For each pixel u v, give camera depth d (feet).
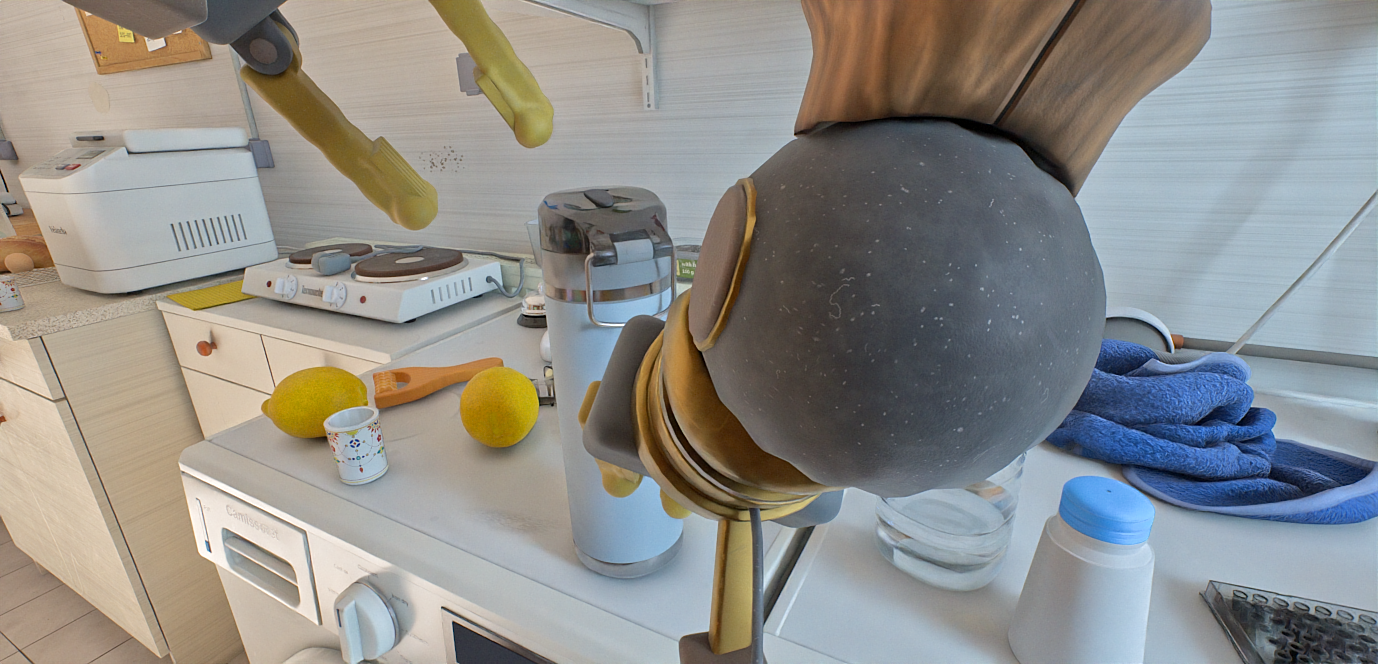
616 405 0.628
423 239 4.424
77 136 4.046
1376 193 1.895
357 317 3.345
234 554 2.029
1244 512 1.443
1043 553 1.069
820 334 0.298
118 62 5.717
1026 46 0.292
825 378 0.301
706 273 0.361
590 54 3.291
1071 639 1.033
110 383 3.794
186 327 3.809
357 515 1.650
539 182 3.735
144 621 4.150
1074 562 1.009
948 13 0.288
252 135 4.975
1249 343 2.299
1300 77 2.027
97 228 3.688
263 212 4.468
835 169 0.313
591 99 3.375
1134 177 2.311
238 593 2.155
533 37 3.435
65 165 3.713
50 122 6.925
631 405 0.625
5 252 4.656
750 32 2.843
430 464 1.877
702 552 1.450
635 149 3.336
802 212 0.309
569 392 1.227
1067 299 0.292
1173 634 1.174
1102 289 0.323
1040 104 0.309
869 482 0.340
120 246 3.770
